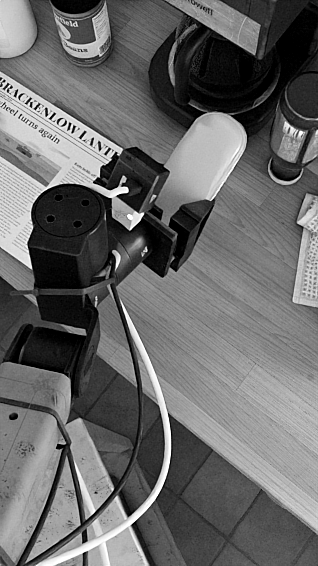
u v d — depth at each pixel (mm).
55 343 501
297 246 771
